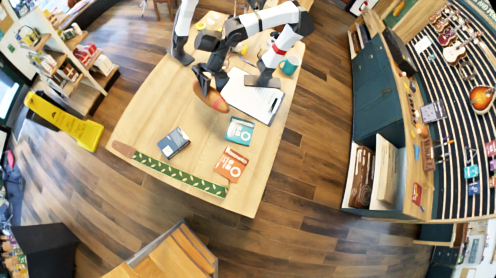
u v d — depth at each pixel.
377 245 1.440
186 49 0.780
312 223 1.414
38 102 0.491
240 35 0.413
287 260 1.276
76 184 1.091
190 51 0.779
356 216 1.507
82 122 1.025
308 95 1.828
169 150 0.585
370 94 1.500
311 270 1.269
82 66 0.911
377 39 1.459
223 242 1.248
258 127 0.715
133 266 0.363
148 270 0.411
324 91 1.903
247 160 0.654
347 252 1.370
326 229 1.416
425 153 0.833
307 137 1.661
